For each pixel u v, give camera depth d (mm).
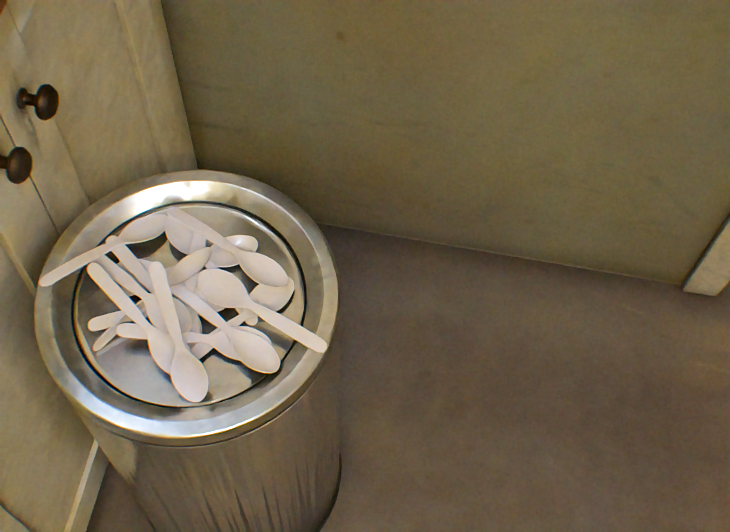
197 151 1593
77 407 931
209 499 1091
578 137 1386
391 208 1639
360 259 1692
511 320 1645
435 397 1574
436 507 1488
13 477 1080
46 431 1156
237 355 944
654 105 1299
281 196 1034
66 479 1256
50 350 941
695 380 1602
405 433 1543
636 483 1516
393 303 1653
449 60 1294
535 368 1604
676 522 1488
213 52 1366
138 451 960
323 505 1392
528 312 1653
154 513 1235
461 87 1337
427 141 1458
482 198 1564
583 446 1542
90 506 1350
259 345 960
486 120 1390
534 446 1539
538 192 1522
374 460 1520
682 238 1562
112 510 1470
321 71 1361
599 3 1160
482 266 1693
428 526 1474
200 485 1042
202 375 929
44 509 1194
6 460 1052
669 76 1246
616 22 1181
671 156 1386
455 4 1203
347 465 1515
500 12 1201
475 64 1292
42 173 996
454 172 1515
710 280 1632
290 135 1507
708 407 1580
